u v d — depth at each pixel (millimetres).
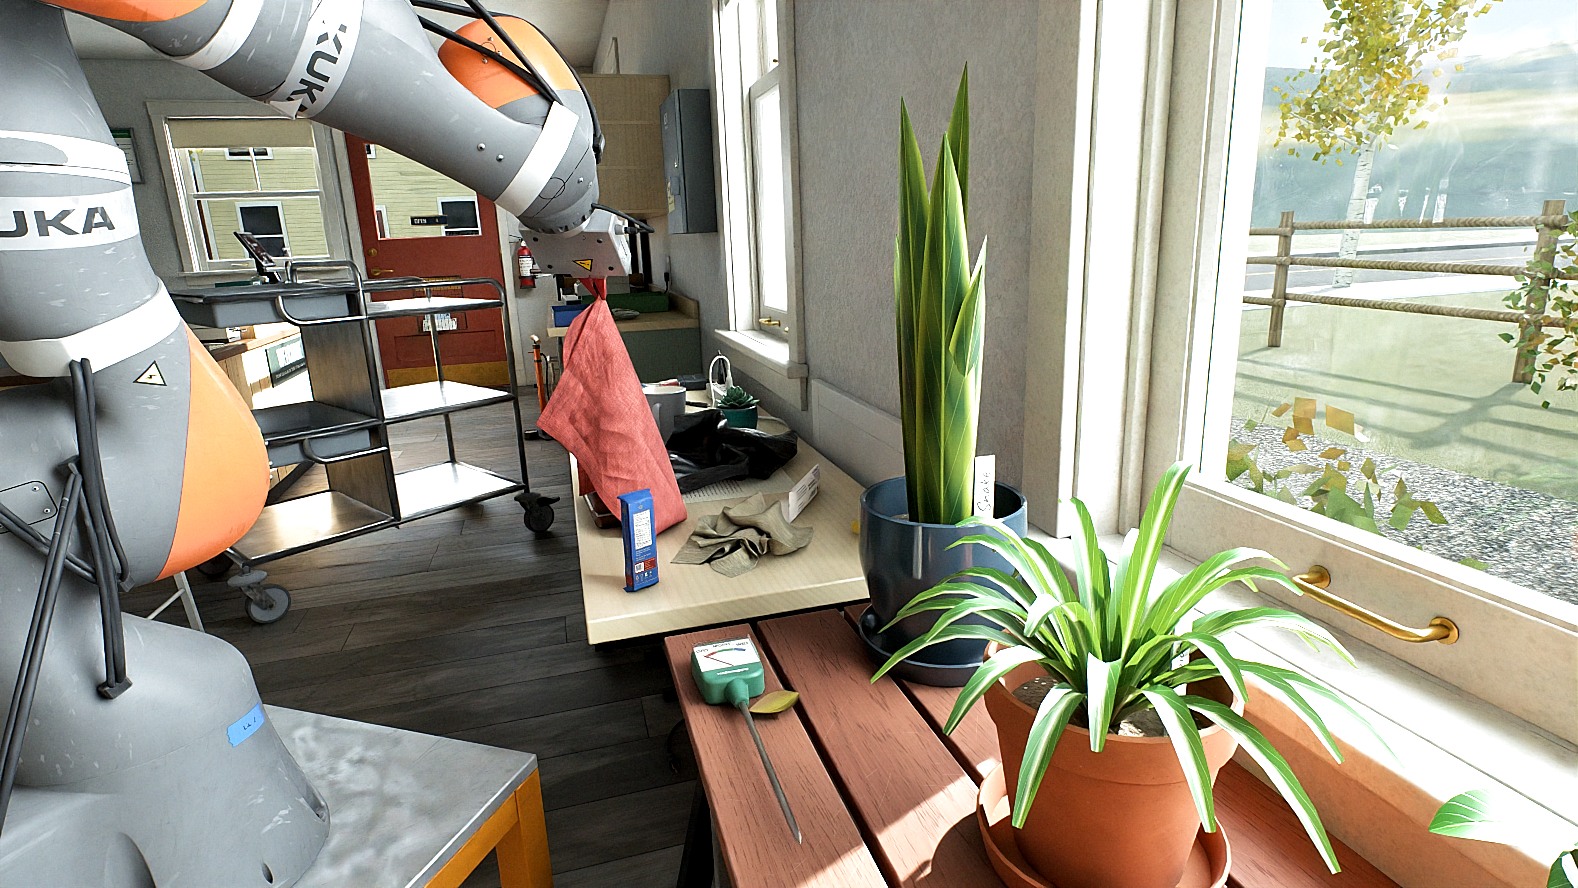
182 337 614
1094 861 440
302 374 4351
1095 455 772
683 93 2181
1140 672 433
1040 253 765
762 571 953
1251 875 474
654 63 3115
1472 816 274
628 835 1568
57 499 562
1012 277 847
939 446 670
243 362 3565
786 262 1593
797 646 757
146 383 587
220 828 656
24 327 532
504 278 6386
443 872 738
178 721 636
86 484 562
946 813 534
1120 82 691
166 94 5521
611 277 3282
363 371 2706
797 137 1492
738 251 2139
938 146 973
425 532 3283
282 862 692
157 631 670
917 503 706
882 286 1184
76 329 546
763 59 2039
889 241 1143
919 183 627
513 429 5050
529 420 5289
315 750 888
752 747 610
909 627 684
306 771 853
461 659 2262
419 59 635
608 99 2764
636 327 2679
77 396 545
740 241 2134
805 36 1396
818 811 540
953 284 632
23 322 529
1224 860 457
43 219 512
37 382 2831
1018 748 450
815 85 1373
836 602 924
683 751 1817
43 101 514
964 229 622
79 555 578
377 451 2708
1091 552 498
